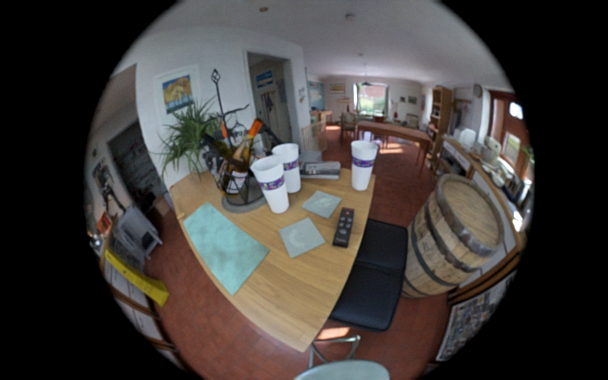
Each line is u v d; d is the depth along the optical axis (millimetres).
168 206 1745
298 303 194
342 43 1335
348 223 333
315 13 541
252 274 250
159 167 571
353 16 524
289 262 278
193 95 640
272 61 1812
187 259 987
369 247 527
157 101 368
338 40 1232
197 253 280
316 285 227
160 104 408
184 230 351
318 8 446
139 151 1258
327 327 562
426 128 2855
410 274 511
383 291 344
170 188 663
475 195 355
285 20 644
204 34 346
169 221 1494
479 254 142
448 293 407
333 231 342
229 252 294
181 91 525
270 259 286
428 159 2329
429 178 1852
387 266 439
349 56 1967
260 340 443
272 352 357
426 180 1817
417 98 3326
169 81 378
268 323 152
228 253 291
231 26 482
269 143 3167
